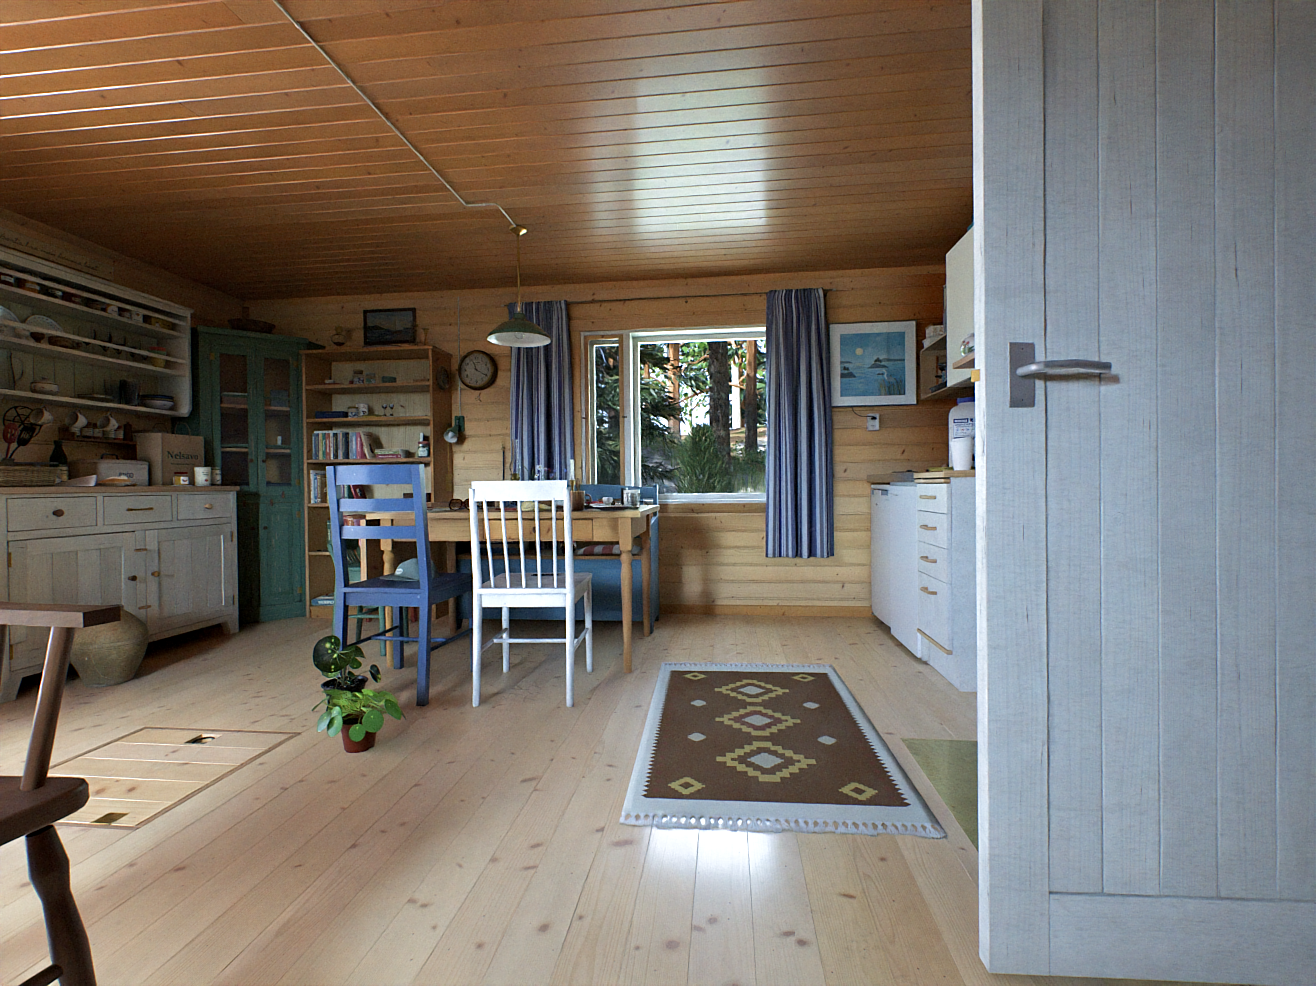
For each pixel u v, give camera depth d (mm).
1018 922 1049
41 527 2641
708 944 1143
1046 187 1041
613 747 2006
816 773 1800
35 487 2607
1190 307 1026
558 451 4024
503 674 2800
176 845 1483
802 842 1464
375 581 2643
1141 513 1035
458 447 4230
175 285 3846
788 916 1214
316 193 2792
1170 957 1032
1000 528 1045
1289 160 1013
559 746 2019
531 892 1295
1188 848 1035
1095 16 1033
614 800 1669
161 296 3749
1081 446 1041
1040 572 1041
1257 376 1020
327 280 3963
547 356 4087
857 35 1846
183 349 3683
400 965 1102
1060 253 1040
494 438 4200
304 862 1409
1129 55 1029
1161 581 1034
